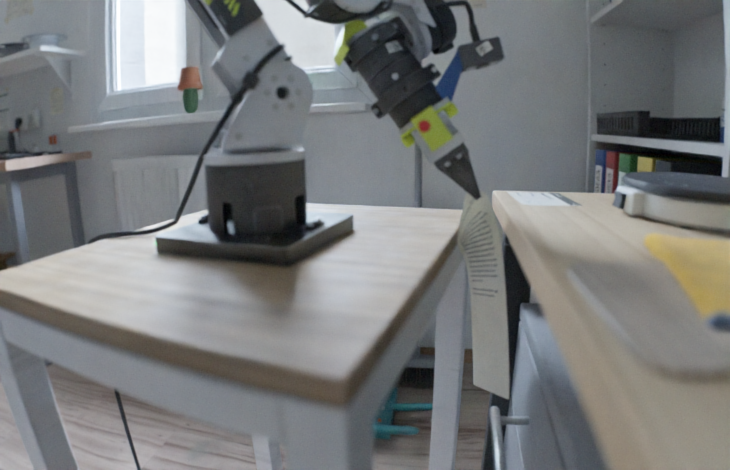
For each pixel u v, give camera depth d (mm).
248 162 368
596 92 1260
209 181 386
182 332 228
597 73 1246
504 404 623
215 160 374
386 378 248
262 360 201
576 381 177
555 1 1271
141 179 1562
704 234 331
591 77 1253
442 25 436
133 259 367
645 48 1195
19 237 1390
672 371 133
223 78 408
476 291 502
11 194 1353
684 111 1148
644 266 244
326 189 1554
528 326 508
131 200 1584
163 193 1554
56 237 1854
